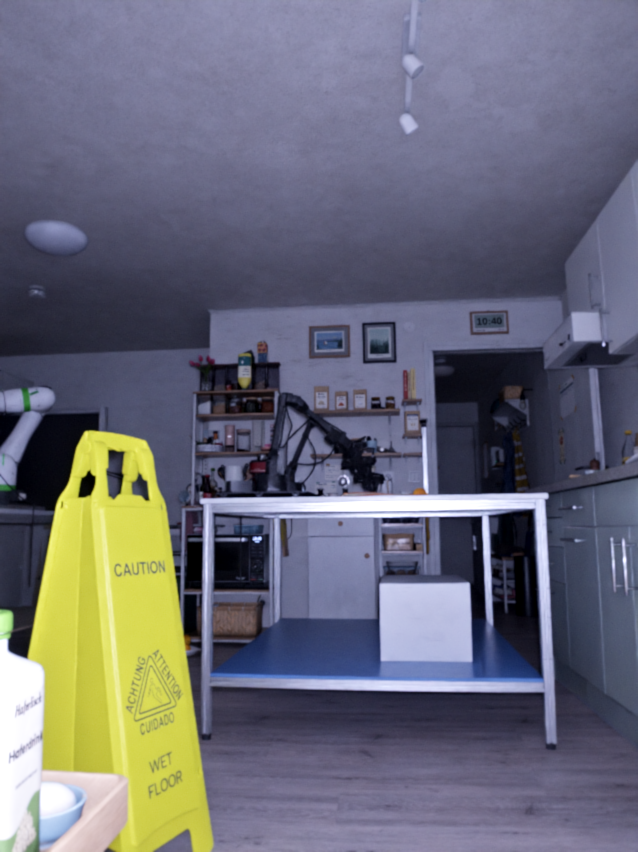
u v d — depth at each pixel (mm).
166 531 1537
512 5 1899
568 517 2492
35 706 462
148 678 1345
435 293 4345
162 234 3430
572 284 3130
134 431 5582
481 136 2574
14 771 427
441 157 2726
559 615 2635
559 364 3075
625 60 2126
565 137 2575
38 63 2122
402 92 2306
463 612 2333
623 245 2468
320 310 4568
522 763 1882
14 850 421
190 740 1407
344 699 2642
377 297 4416
